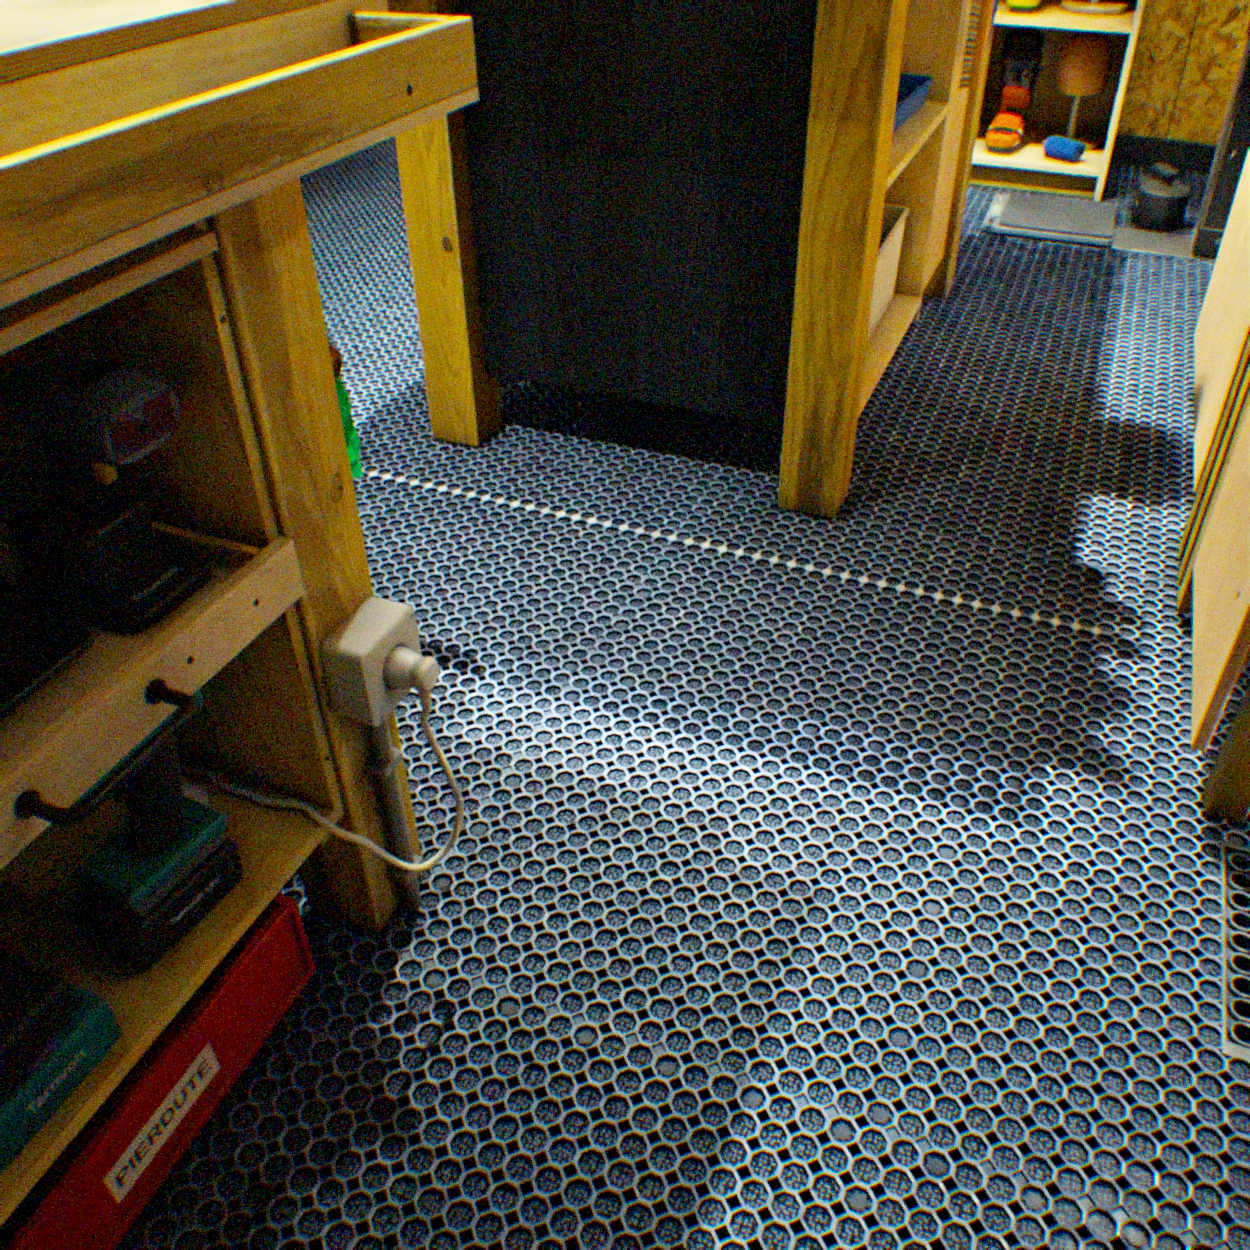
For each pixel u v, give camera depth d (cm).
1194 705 121.5
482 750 133.9
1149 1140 93.9
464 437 194.1
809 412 165.4
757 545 169.6
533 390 212.9
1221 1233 87.2
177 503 83.8
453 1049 101.9
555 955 110.6
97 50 52.8
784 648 149.1
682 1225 88.6
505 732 135.8
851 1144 93.9
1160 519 174.1
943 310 245.0
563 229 169.5
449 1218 89.6
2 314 57.1
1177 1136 94.2
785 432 168.9
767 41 142.8
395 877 110.1
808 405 164.9
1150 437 196.3
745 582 161.8
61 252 44.0
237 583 77.5
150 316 73.8
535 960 109.8
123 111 55.1
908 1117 96.2
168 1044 88.5
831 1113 96.2
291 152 55.1
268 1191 91.3
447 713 139.4
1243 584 110.9
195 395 76.4
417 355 226.7
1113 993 105.4
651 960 109.7
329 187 327.4
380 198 316.6
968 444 194.2
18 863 94.7
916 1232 88.3
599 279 172.0
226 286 71.4
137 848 85.7
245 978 96.5
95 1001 78.6
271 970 100.3
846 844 121.5
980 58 188.5
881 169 145.8
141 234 47.6
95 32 52.5
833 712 138.8
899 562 165.6
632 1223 89.2
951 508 177.9
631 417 203.8
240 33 61.1
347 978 108.2
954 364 221.4
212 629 75.9
